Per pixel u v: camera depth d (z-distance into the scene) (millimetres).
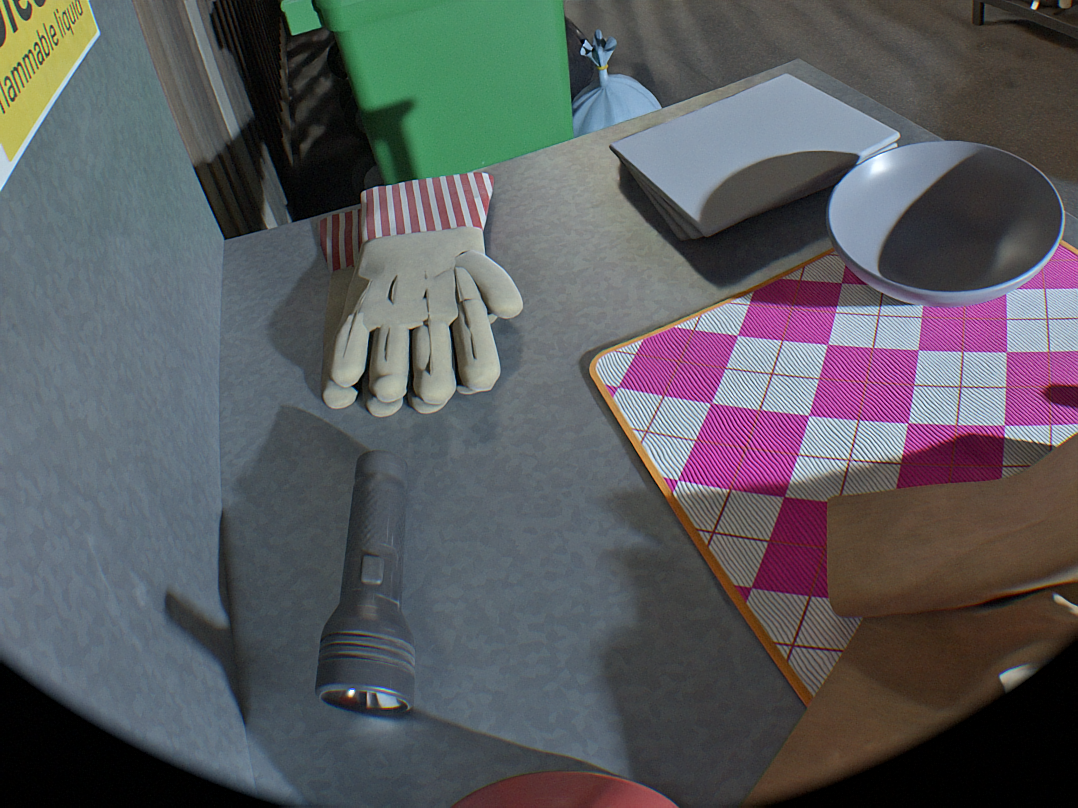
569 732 201
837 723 170
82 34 412
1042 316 359
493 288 492
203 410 398
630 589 276
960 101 2024
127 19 533
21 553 150
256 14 2588
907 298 374
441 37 1369
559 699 220
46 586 151
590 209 602
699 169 589
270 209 1623
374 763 187
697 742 184
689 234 528
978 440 296
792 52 2587
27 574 145
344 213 642
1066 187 1512
